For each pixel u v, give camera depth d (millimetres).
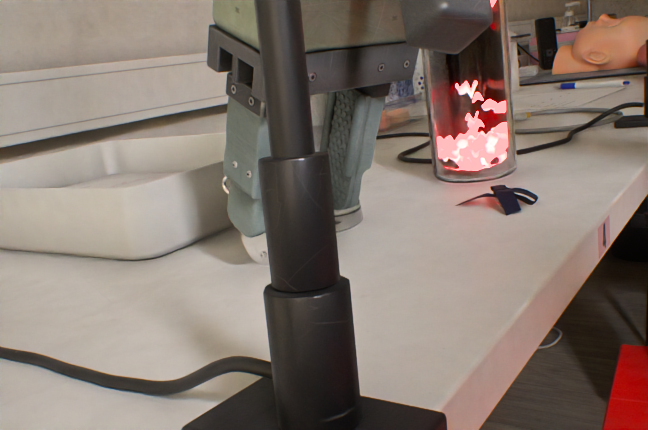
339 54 302
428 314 273
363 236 403
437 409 202
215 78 1019
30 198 448
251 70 304
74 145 863
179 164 697
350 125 357
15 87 755
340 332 173
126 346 284
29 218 459
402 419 183
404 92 1212
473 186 496
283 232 169
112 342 290
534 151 602
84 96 830
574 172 496
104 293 362
